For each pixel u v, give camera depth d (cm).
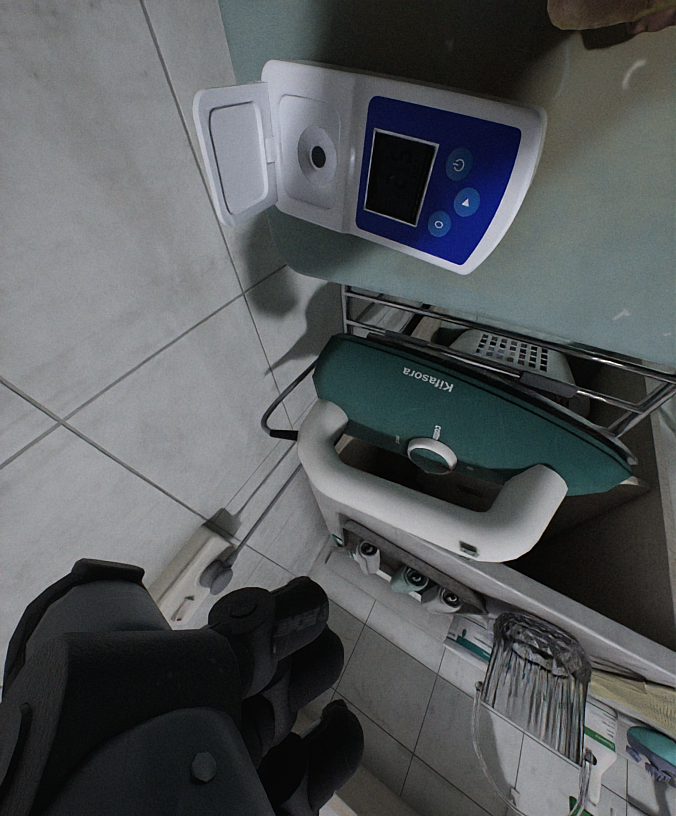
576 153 10.5
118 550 26.0
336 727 7.1
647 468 54.0
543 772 64.6
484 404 21.0
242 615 6.0
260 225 26.8
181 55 16.4
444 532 17.8
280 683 6.6
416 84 9.8
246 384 33.7
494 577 39.8
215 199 11.7
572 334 15.4
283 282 32.7
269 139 13.0
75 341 17.5
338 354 25.0
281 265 31.4
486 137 9.7
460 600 47.9
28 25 11.2
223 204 12.1
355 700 75.8
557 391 20.4
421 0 9.7
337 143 12.3
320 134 12.5
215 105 9.8
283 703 6.6
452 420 21.0
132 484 24.9
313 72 10.7
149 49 15.0
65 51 12.5
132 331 20.3
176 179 19.0
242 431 36.4
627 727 67.3
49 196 14.0
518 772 65.0
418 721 72.3
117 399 21.2
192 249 22.0
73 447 19.6
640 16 5.8
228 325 28.1
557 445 19.7
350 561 98.0
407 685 77.2
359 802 52.3
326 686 7.2
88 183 15.2
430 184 11.7
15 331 14.8
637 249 11.5
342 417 25.6
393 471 103.6
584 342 15.4
